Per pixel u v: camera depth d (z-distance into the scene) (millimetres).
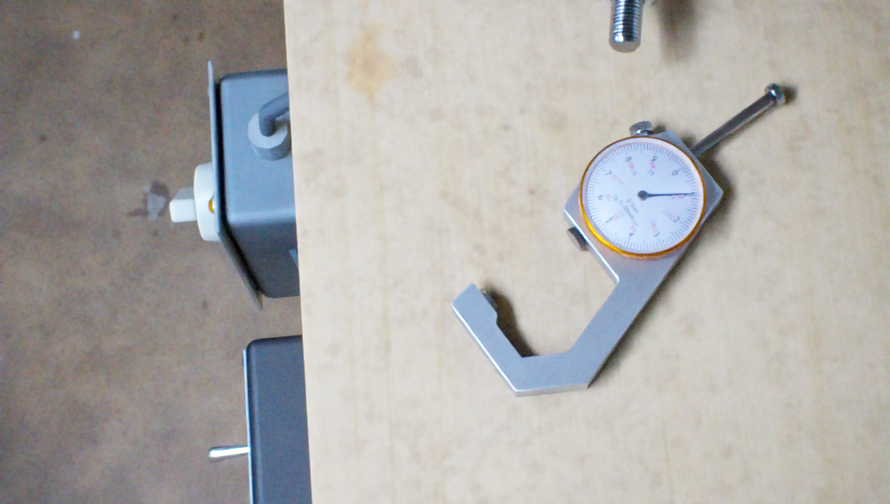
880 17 550
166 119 1682
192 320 1624
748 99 544
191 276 1636
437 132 545
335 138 546
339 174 542
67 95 1693
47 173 1671
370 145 545
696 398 518
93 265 1643
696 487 511
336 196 540
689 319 525
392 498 513
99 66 1701
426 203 539
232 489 1578
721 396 518
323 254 535
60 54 1706
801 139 540
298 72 553
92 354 1618
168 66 1698
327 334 528
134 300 1632
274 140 676
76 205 1661
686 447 514
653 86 547
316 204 540
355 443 518
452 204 538
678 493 510
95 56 1704
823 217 532
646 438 515
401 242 535
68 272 1642
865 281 526
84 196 1663
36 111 1690
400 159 543
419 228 536
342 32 556
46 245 1650
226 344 1616
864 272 527
